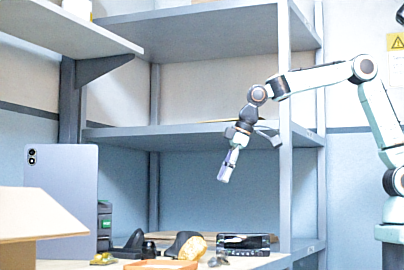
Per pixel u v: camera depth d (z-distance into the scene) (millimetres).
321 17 2167
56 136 1832
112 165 2145
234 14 1780
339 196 2121
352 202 2100
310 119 2192
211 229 2309
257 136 1814
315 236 2142
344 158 2127
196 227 2336
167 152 2419
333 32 2186
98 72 1808
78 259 1344
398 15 1304
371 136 2095
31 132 1717
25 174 1361
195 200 2349
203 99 2377
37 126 1745
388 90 2085
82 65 1835
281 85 1311
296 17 1801
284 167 1610
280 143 1308
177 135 1801
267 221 2221
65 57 1842
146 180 2390
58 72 1851
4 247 774
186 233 1491
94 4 2060
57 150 1368
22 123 1680
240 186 2278
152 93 2426
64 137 1813
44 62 1785
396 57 2081
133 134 1814
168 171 2409
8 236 647
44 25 1469
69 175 1363
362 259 2066
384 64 2099
